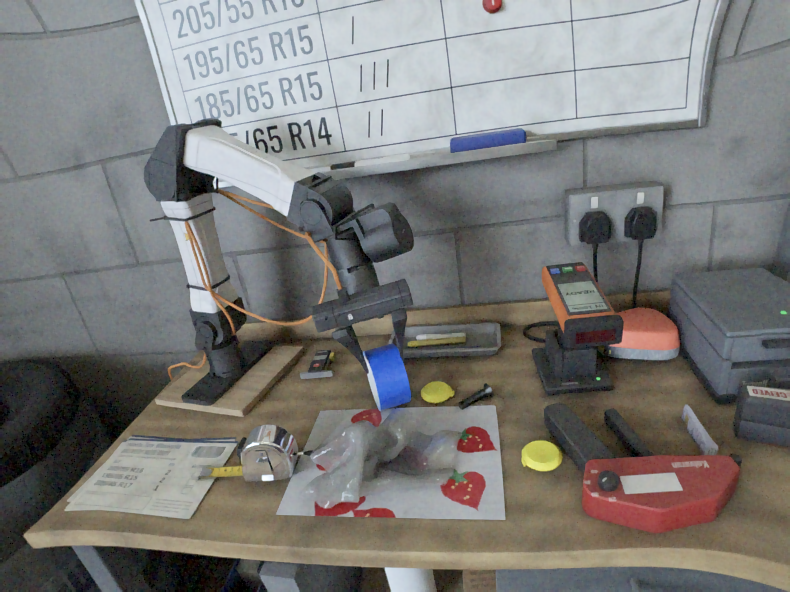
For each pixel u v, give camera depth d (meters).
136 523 0.570
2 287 1.055
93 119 0.838
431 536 0.498
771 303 0.594
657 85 0.672
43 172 0.903
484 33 0.680
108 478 0.654
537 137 0.731
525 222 0.809
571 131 0.724
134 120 0.829
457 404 0.698
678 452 0.539
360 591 1.118
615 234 0.754
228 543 0.527
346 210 0.638
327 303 0.569
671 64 0.657
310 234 0.612
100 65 0.792
